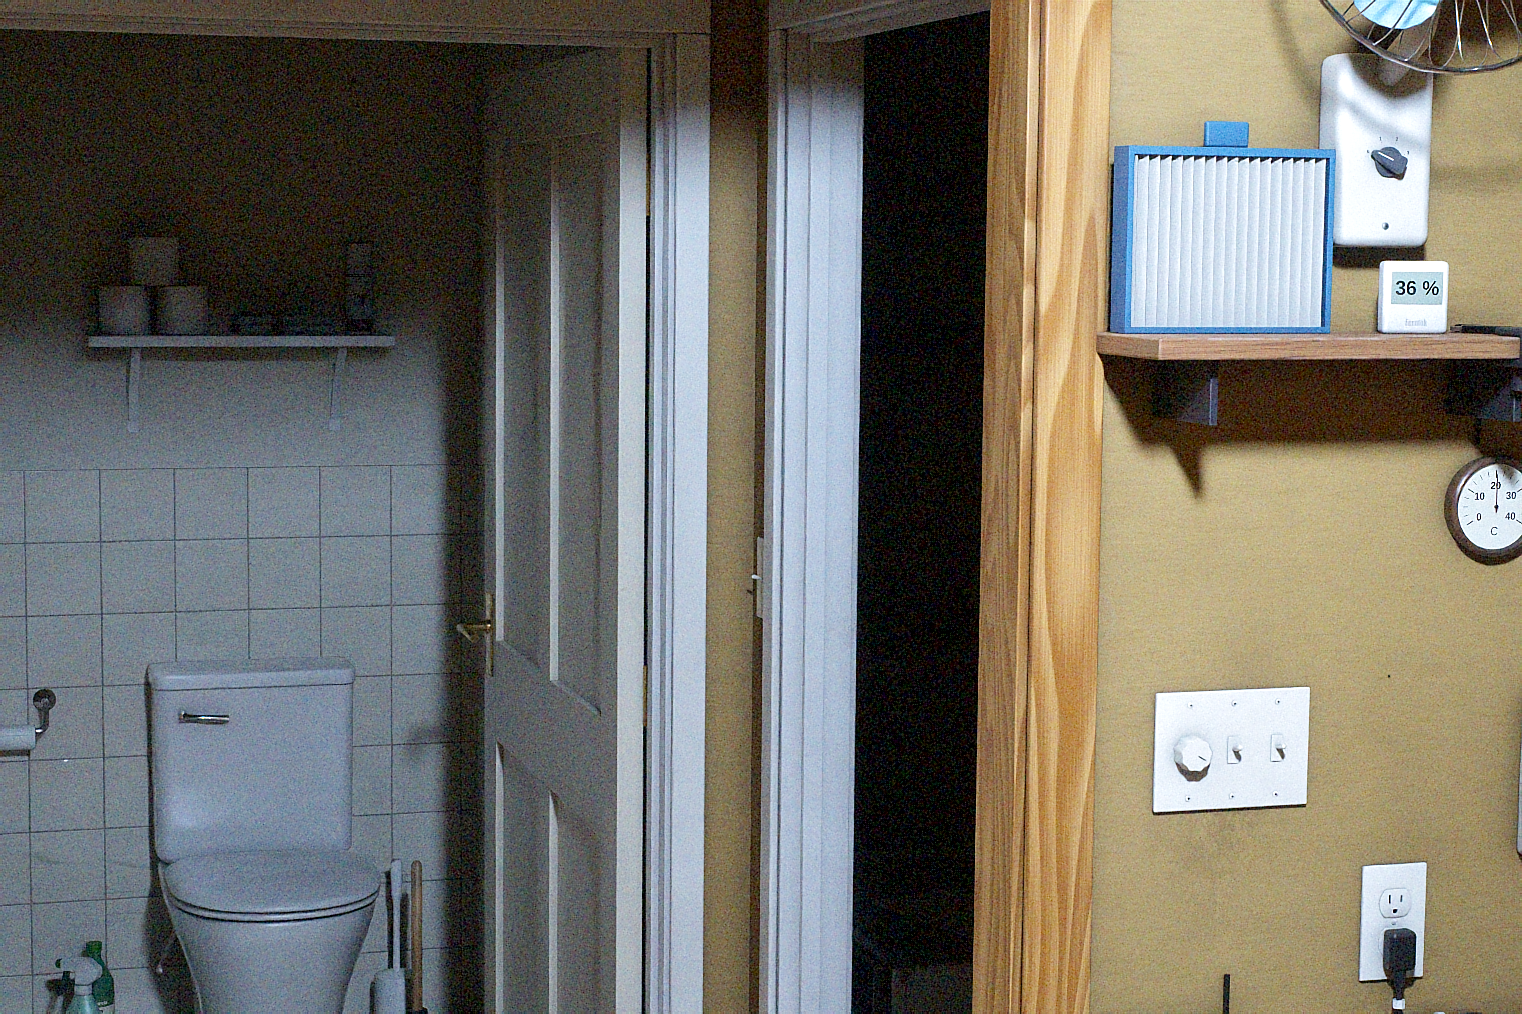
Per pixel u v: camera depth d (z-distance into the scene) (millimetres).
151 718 5721
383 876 5972
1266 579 2614
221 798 5670
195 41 5685
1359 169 2544
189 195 5712
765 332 3857
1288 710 2628
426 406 5898
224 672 5643
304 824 5725
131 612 5762
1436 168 2623
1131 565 2572
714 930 3975
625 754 4019
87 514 5716
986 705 2625
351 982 5975
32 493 5680
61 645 5727
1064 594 2540
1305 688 2632
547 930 4506
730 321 3892
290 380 5809
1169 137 2541
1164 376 2537
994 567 2598
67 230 5648
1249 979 2651
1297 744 2635
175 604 5788
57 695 5735
